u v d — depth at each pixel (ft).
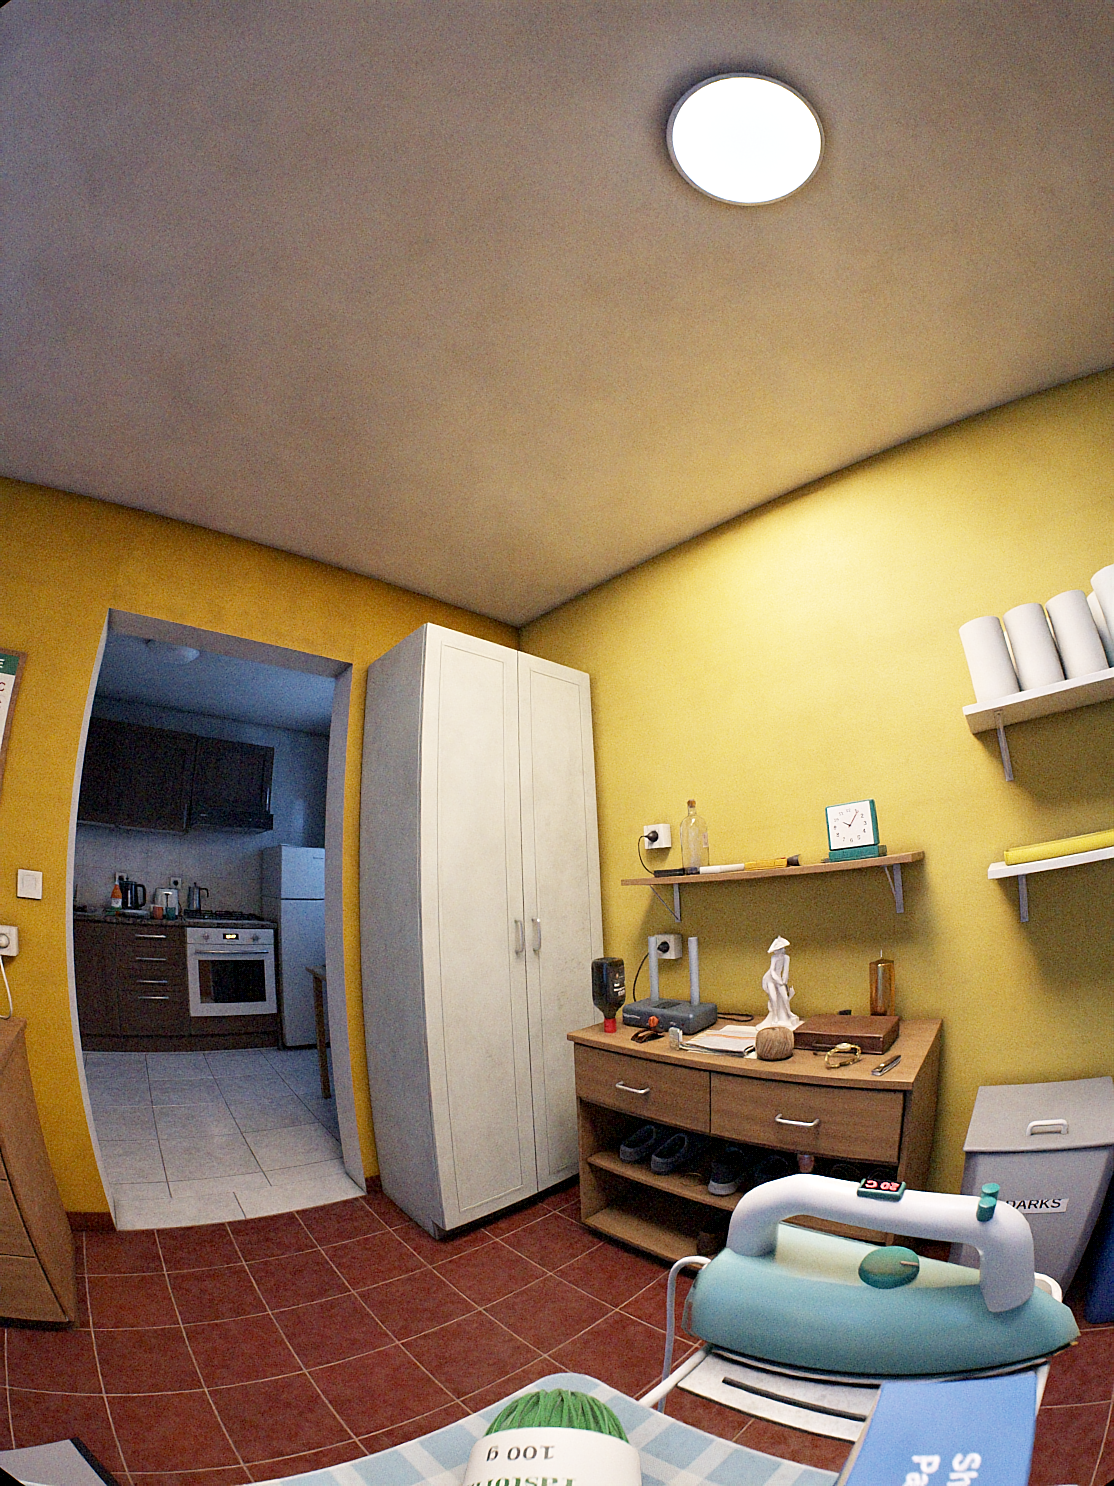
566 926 5.938
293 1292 2.683
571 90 1.537
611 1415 0.398
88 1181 2.679
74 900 8.426
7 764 3.351
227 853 11.602
